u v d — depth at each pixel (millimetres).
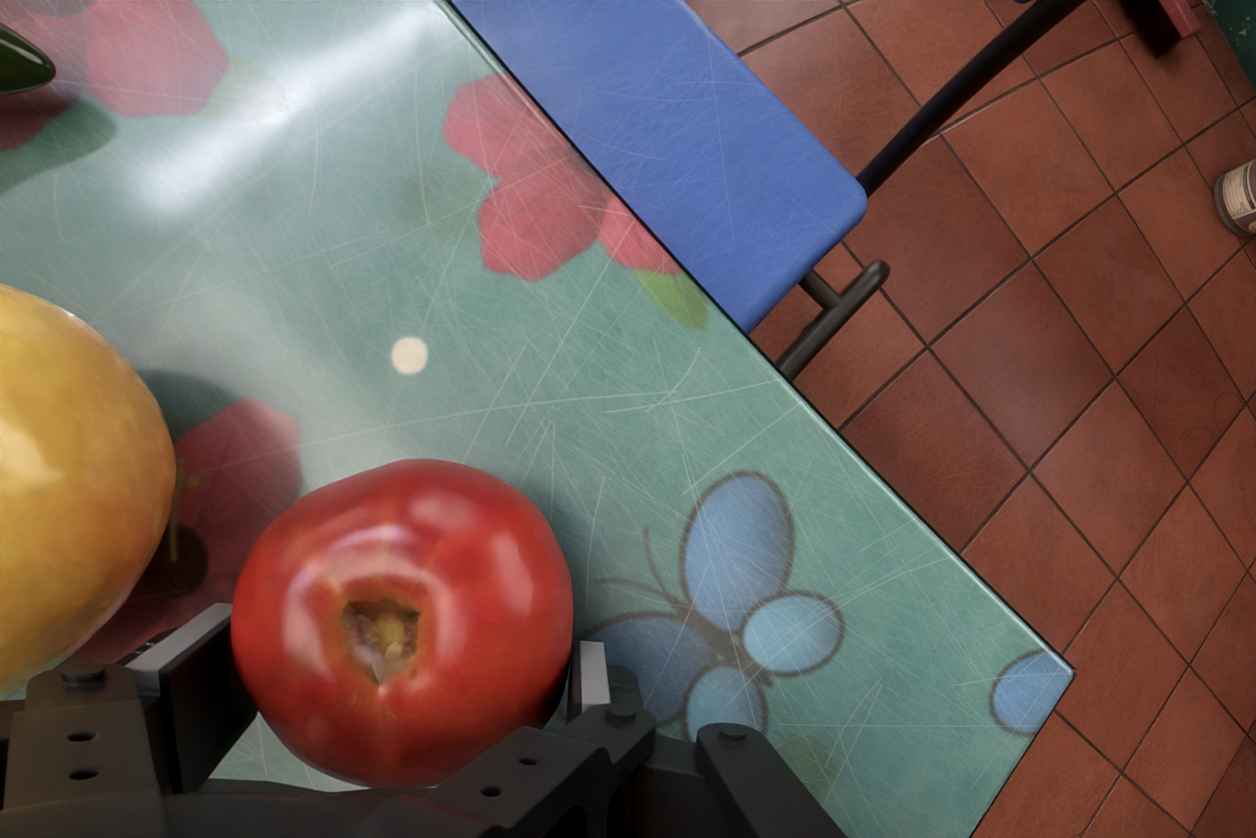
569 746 72
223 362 69
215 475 71
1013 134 980
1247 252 1397
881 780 194
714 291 363
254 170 65
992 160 962
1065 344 1100
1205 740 1414
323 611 65
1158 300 1233
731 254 366
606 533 137
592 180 121
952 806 211
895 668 196
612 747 85
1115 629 1226
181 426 65
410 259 95
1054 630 1135
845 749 186
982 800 219
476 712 85
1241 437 1423
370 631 73
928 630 202
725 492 157
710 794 98
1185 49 1219
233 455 73
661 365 142
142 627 62
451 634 80
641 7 286
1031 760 1120
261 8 56
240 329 71
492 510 89
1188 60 1228
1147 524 1260
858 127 806
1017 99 975
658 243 137
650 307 138
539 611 95
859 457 184
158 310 57
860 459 184
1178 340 1277
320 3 65
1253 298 1420
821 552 177
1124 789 1269
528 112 106
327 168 77
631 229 131
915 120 390
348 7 69
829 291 445
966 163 932
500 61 100
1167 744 1338
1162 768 1334
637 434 140
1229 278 1363
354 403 92
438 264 100
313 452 86
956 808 212
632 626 144
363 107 78
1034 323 1054
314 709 64
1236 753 1487
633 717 94
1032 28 323
